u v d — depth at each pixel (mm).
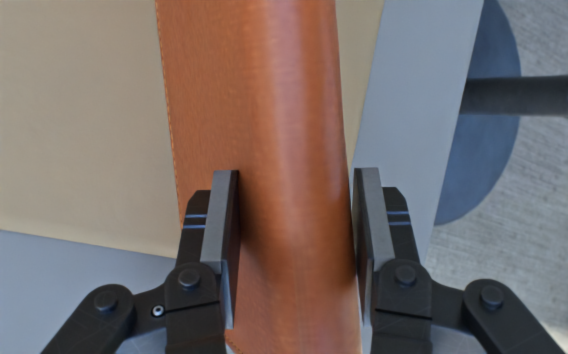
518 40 1363
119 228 243
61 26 227
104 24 234
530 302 1450
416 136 309
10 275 226
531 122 1403
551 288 1481
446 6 312
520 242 1418
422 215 315
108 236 241
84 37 231
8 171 222
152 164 247
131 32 239
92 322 133
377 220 158
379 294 138
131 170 243
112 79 237
